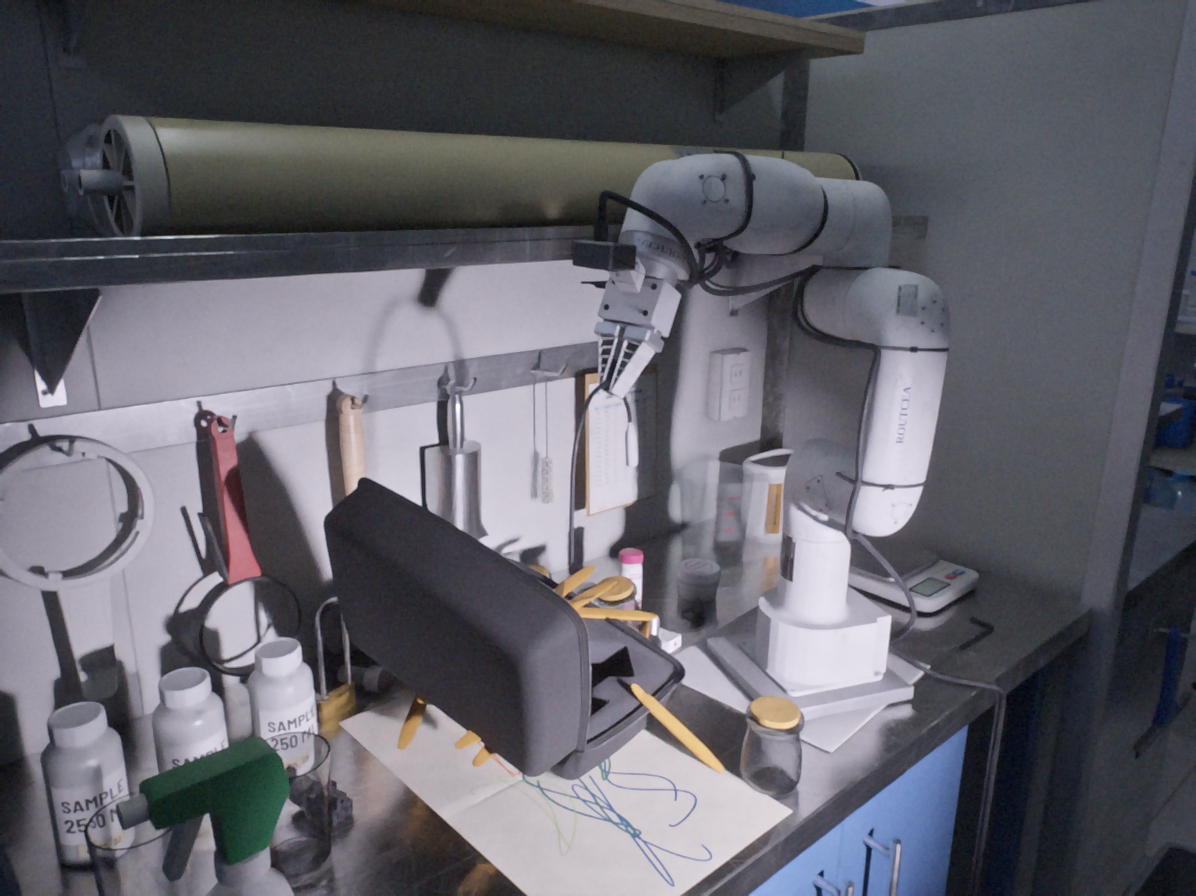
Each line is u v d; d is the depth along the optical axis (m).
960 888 1.587
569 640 0.754
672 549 1.507
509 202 0.894
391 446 1.170
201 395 0.995
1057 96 1.248
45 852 0.819
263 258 0.718
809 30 1.257
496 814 0.871
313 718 0.930
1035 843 1.467
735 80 1.408
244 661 1.097
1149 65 1.163
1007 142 1.307
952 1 1.329
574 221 0.970
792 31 1.233
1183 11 1.127
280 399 1.052
